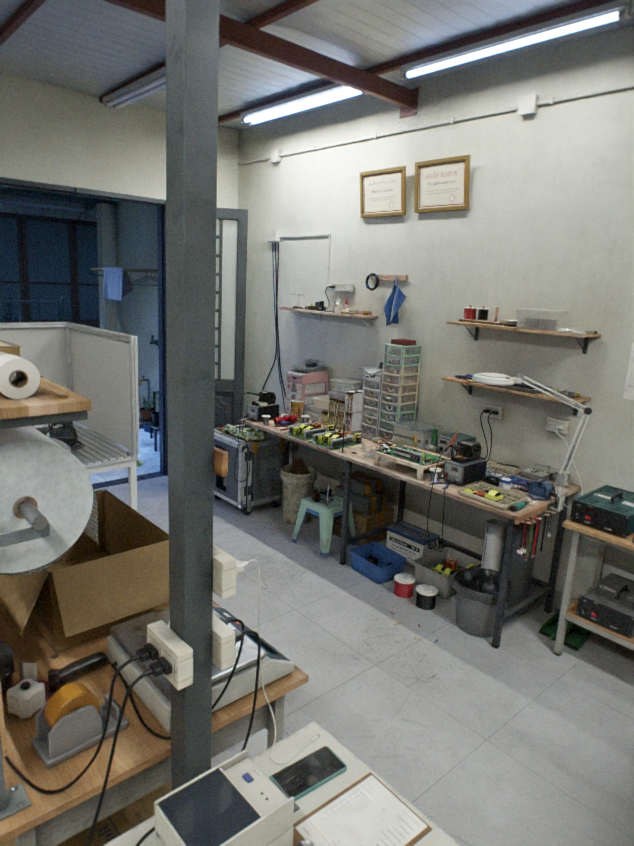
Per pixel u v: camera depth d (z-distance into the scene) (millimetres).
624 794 2087
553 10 2602
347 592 3395
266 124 4753
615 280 2889
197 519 1033
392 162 3839
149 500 4637
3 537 942
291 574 3573
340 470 4560
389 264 3958
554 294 3129
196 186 906
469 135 3397
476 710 2482
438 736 2327
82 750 1163
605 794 2084
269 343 5054
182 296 933
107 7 2803
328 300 4360
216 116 904
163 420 5138
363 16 2772
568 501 3139
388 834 1071
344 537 3681
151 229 6415
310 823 1086
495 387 3214
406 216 3805
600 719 2460
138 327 6927
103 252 6933
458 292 3576
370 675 2677
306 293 4622
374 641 2937
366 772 1212
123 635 1394
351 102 4045
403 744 2277
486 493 2796
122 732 1220
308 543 4012
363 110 3972
